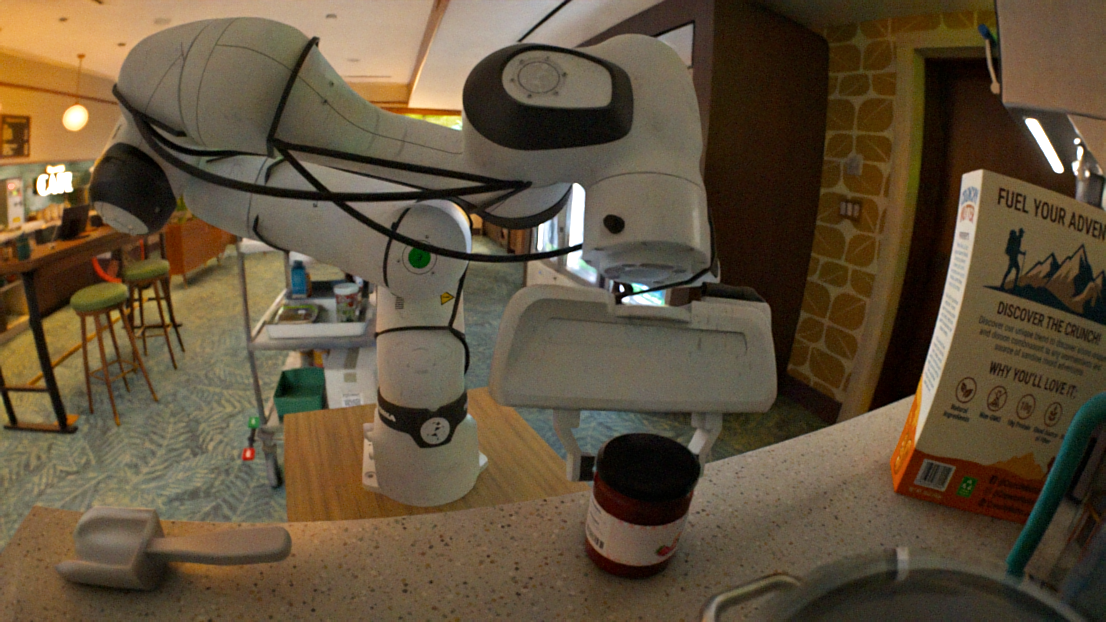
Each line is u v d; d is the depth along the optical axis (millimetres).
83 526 182
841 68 1999
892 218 1844
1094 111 203
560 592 251
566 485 622
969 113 1536
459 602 236
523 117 258
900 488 329
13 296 2198
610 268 319
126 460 1368
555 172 304
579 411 279
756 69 1927
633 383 279
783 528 305
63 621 122
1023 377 247
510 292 4560
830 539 287
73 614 131
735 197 2099
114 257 3426
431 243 401
